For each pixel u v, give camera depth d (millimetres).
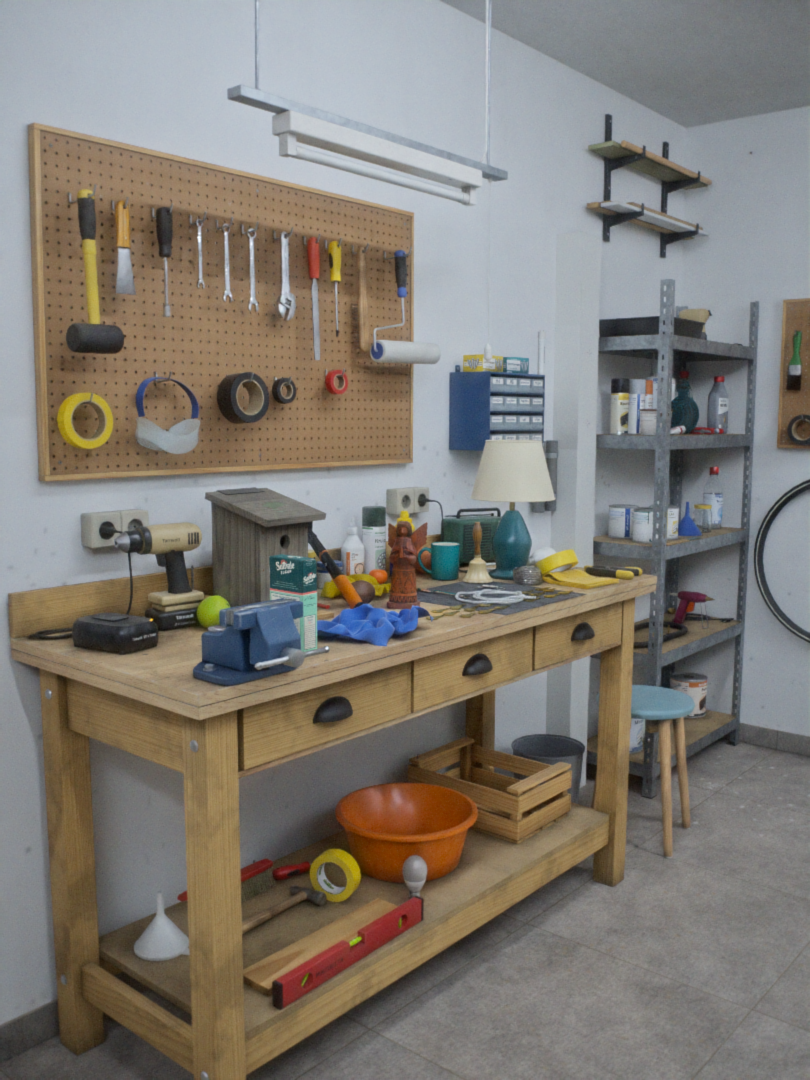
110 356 2071
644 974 2380
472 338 3050
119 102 2056
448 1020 2196
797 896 2771
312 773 2676
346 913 2243
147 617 2063
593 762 3641
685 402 3640
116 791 2201
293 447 2490
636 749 3624
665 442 3340
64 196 1958
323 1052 2080
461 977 2370
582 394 3381
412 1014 2218
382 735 2885
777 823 3279
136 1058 2050
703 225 4019
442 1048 2095
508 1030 2159
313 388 2525
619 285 3713
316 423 2544
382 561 2665
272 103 1948
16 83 1882
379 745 2879
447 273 2931
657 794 3540
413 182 2300
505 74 3065
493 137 3046
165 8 2119
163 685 1632
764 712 4043
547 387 3394
